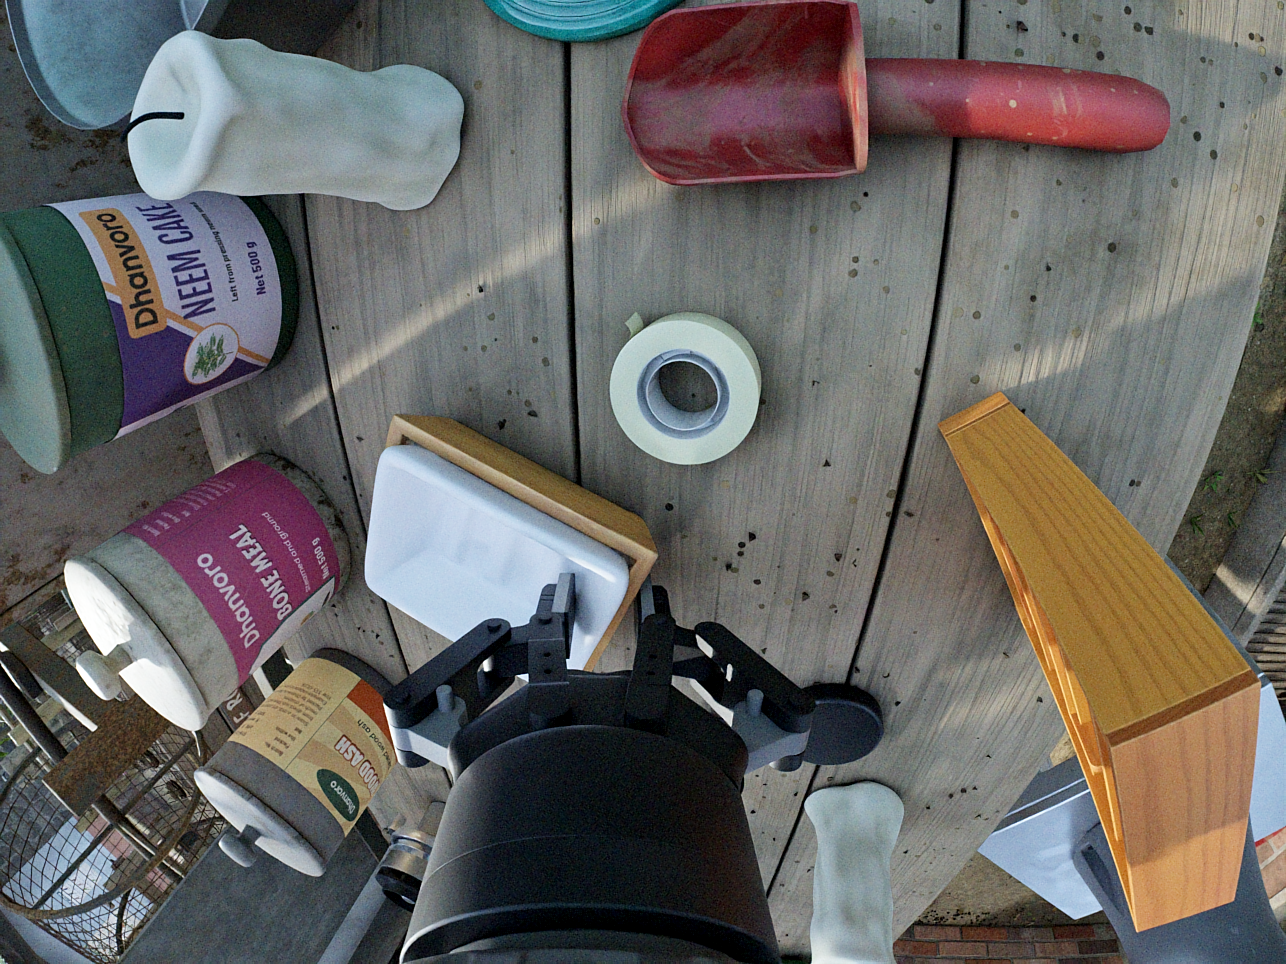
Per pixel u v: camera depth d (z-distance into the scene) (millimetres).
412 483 226
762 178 148
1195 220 137
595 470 244
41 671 383
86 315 138
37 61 130
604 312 212
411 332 236
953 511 212
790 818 329
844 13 124
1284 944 263
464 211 205
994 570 218
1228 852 74
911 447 210
